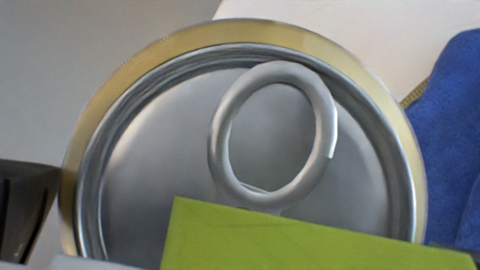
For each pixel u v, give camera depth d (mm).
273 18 378
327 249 80
